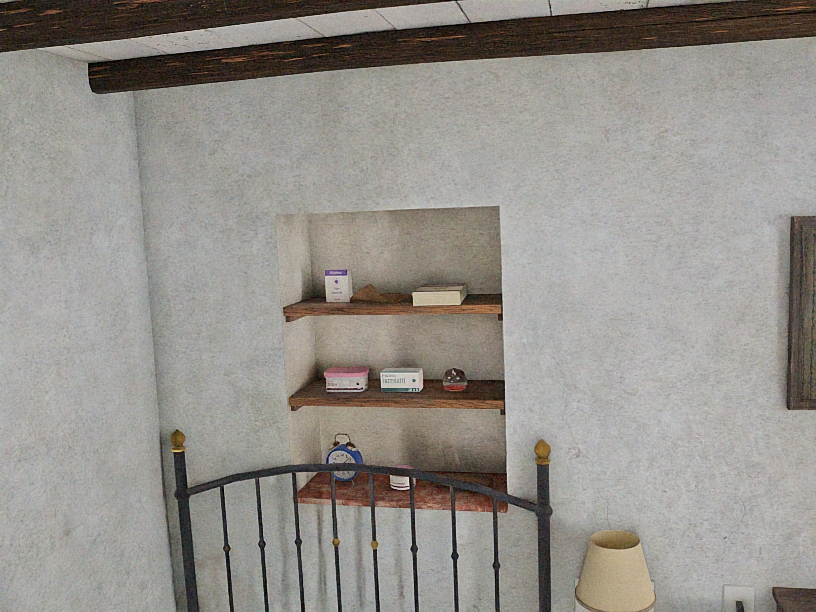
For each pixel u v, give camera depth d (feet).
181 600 7.543
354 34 5.757
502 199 6.355
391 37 5.692
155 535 7.221
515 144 6.280
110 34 4.384
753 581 6.302
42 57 5.771
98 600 6.341
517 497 6.553
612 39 5.366
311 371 7.650
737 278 6.031
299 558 7.057
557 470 6.549
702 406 6.216
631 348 6.281
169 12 4.222
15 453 5.445
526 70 6.185
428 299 6.619
